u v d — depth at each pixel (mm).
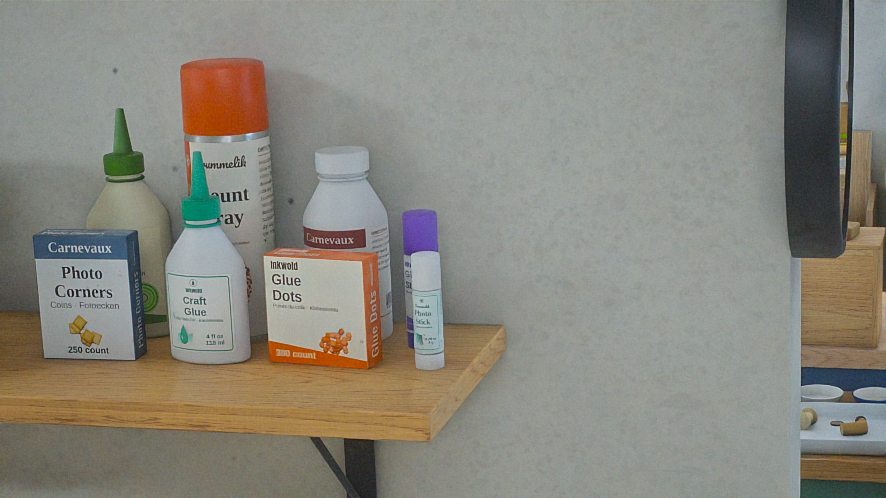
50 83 1396
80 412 1200
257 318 1318
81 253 1274
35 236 1278
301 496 1420
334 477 1409
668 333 1315
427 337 1226
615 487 1352
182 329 1268
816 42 1180
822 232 1241
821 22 1181
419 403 1158
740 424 1316
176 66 1366
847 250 3373
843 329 3409
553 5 1282
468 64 1308
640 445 1340
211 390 1205
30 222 1427
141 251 1327
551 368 1344
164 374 1247
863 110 5426
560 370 1342
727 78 1263
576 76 1290
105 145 1396
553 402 1349
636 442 1340
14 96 1406
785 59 1184
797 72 1182
